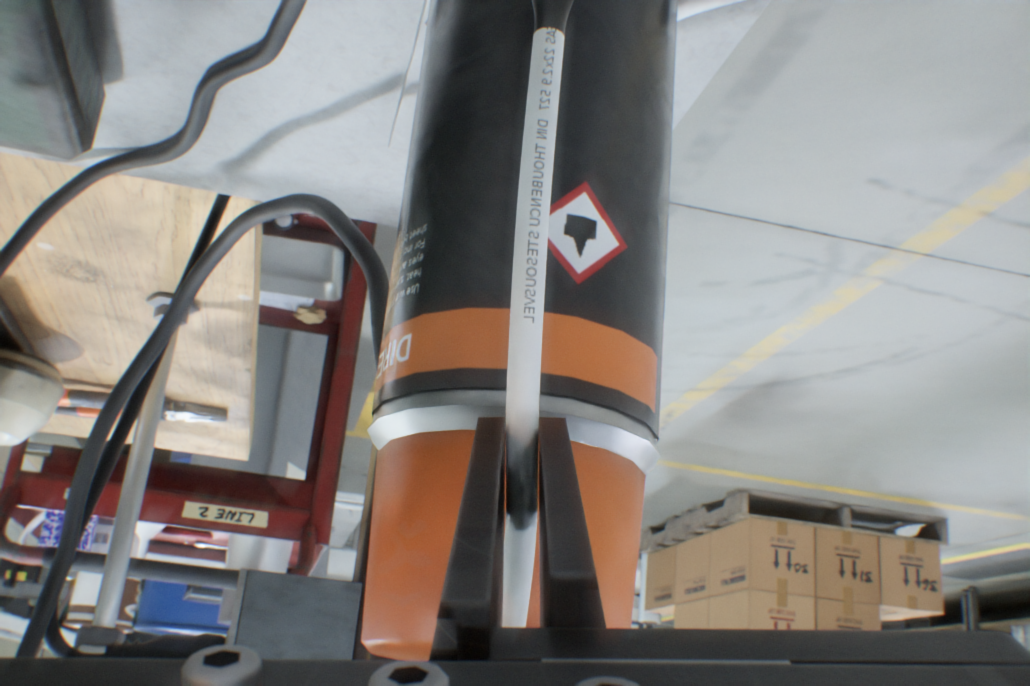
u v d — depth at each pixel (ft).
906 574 14.843
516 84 0.749
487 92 0.753
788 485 14.303
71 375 3.627
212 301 2.824
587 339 0.690
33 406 3.143
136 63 1.213
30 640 1.284
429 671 0.255
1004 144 6.093
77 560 4.740
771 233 7.405
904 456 12.436
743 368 10.080
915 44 5.323
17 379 3.086
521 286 0.526
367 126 1.297
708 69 1.124
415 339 0.710
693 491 15.166
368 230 5.915
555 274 0.698
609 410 0.686
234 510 5.263
